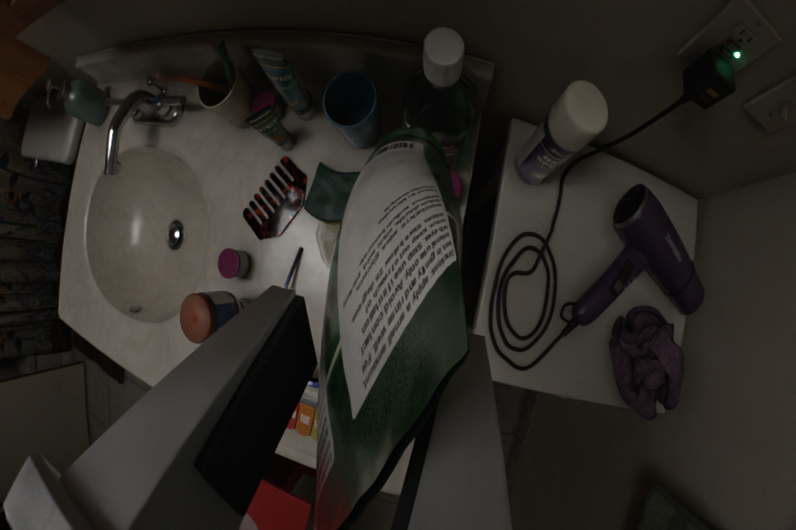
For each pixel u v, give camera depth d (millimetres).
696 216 455
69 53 452
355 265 57
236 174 519
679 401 444
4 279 883
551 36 302
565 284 485
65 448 1272
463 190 481
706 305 420
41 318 1162
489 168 738
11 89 357
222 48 338
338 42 409
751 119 215
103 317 554
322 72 484
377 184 72
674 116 313
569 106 284
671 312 462
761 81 161
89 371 1500
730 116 240
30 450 976
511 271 494
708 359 390
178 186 672
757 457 222
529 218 492
